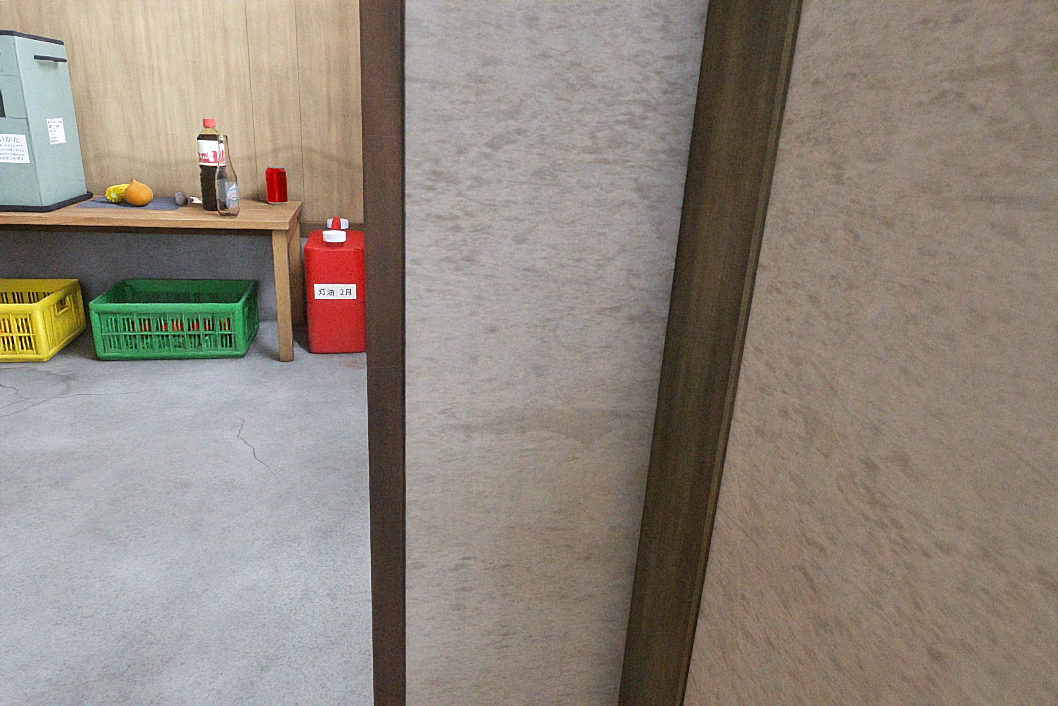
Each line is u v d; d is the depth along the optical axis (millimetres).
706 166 461
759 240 406
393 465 515
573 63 451
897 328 303
